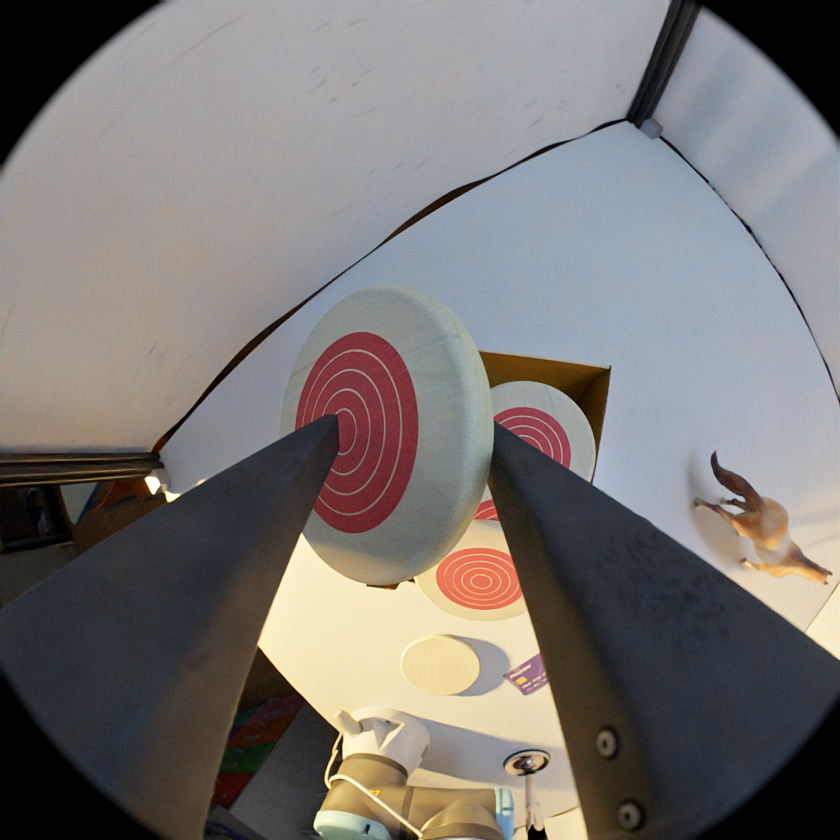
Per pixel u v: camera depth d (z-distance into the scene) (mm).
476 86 228
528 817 214
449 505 80
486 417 81
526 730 340
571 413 213
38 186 70
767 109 143
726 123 226
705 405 340
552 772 326
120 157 107
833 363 287
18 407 159
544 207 377
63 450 259
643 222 360
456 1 121
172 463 422
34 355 153
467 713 352
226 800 429
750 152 228
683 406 345
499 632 356
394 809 194
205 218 207
